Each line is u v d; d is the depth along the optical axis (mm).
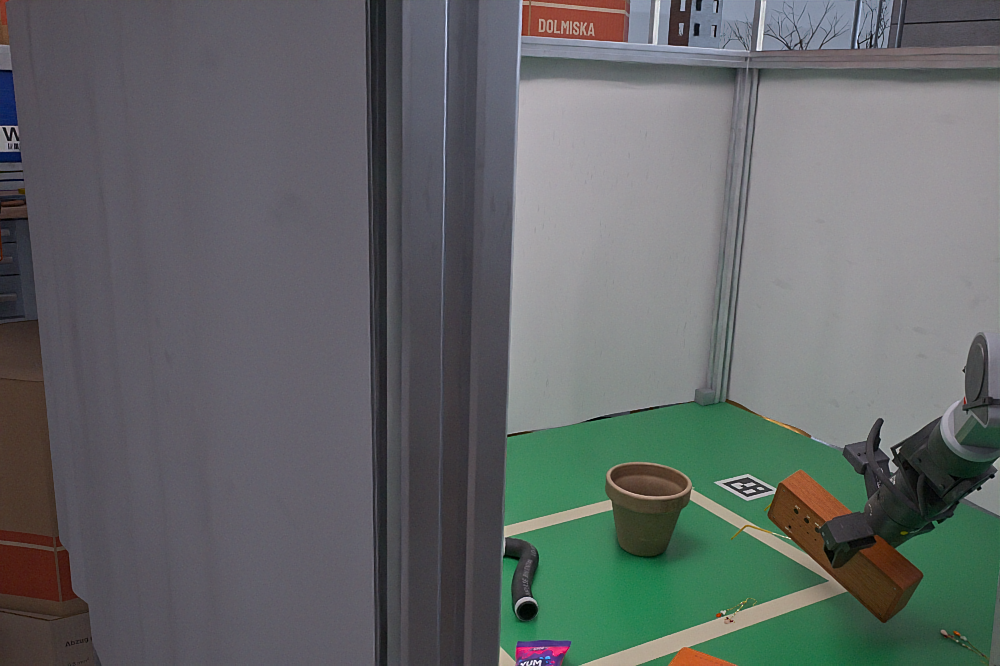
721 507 1361
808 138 1592
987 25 6005
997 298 1338
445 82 202
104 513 740
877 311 1516
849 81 1515
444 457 234
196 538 415
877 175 1483
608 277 1650
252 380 295
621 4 1850
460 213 219
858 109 1504
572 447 1570
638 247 1670
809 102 1582
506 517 1307
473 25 206
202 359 341
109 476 699
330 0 208
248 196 278
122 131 486
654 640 1026
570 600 1101
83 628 1493
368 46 192
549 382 1632
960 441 806
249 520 313
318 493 259
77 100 630
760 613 1086
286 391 274
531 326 1588
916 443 895
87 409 753
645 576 1161
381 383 233
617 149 1591
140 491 552
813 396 1652
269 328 279
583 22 1810
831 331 1596
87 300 692
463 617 244
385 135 217
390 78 203
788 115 1629
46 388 1142
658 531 1187
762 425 1705
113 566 727
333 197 220
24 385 1378
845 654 1012
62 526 1177
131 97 422
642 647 1012
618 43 1492
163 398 427
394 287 214
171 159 372
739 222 1730
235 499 320
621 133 1588
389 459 228
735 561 1205
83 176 644
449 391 230
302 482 272
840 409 1599
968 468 831
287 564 292
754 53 1629
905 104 1429
